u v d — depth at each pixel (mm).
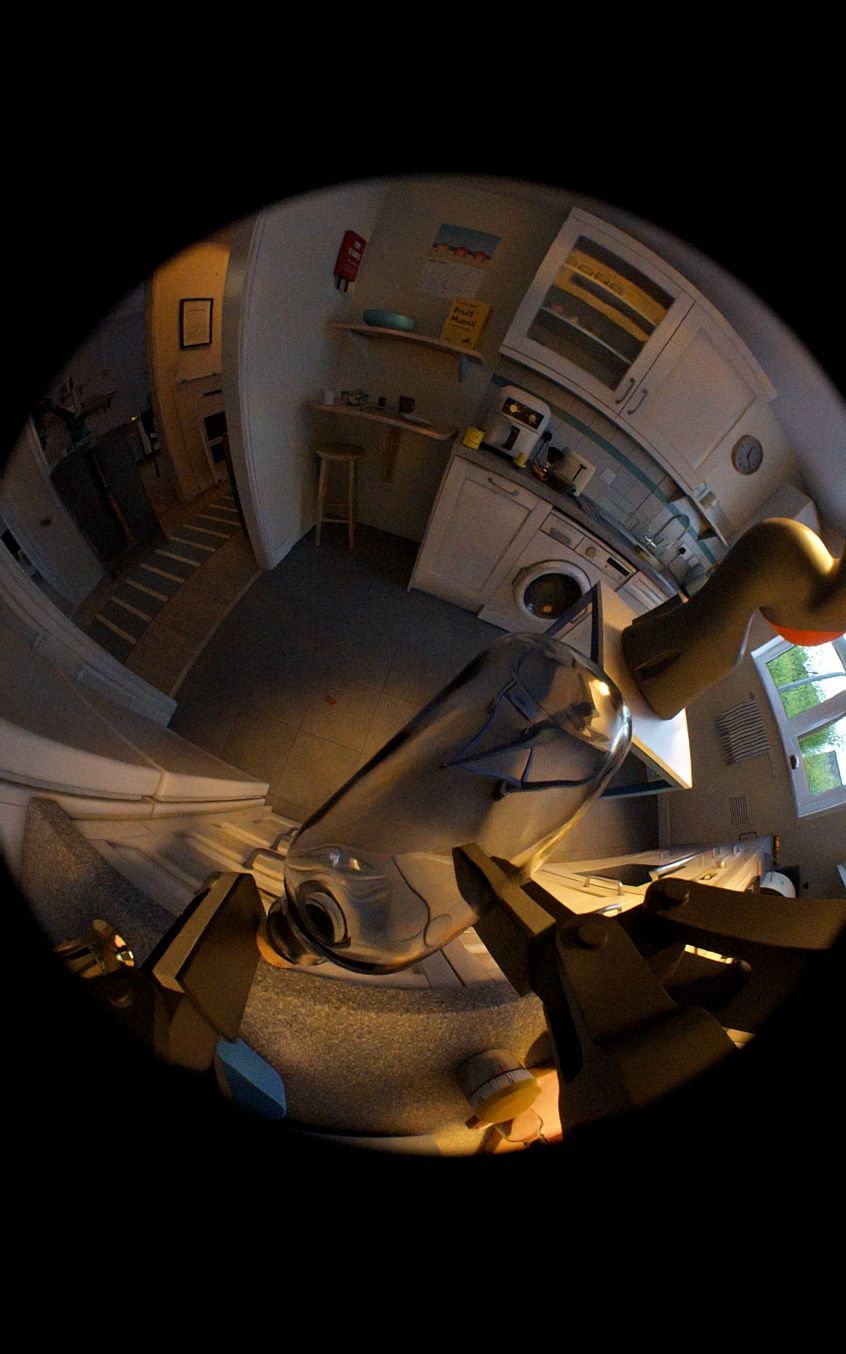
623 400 542
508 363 697
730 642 243
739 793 797
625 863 733
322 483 1106
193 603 970
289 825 599
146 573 890
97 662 318
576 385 570
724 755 1012
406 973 143
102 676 309
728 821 793
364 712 1075
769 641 825
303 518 1362
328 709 1023
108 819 112
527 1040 68
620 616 503
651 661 374
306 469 1117
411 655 1300
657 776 1392
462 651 1427
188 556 1065
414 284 376
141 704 540
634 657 399
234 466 690
